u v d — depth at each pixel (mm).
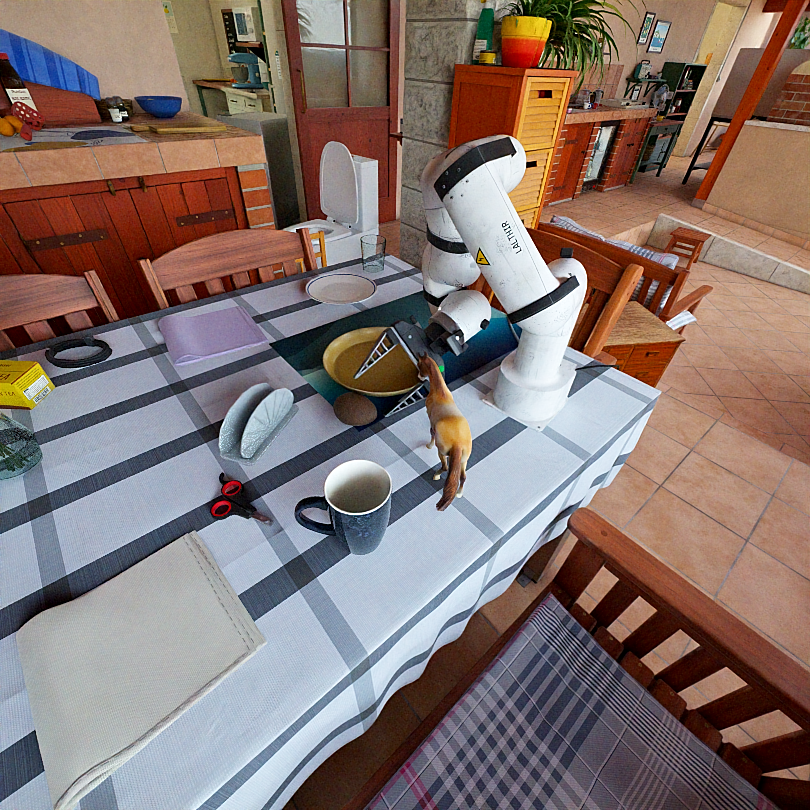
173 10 5060
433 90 2044
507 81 1679
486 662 759
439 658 1136
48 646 422
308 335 936
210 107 5813
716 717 701
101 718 386
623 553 711
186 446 666
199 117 1919
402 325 692
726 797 601
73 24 1681
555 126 1904
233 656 437
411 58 2060
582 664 732
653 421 1935
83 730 373
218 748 381
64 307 918
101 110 1775
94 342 858
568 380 721
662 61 5707
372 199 2544
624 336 1743
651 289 2025
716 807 591
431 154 2228
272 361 856
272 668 432
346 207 2547
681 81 5895
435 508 594
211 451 660
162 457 646
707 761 634
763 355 2967
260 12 3924
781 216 4448
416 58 2046
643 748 633
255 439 647
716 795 600
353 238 2574
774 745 634
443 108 2036
